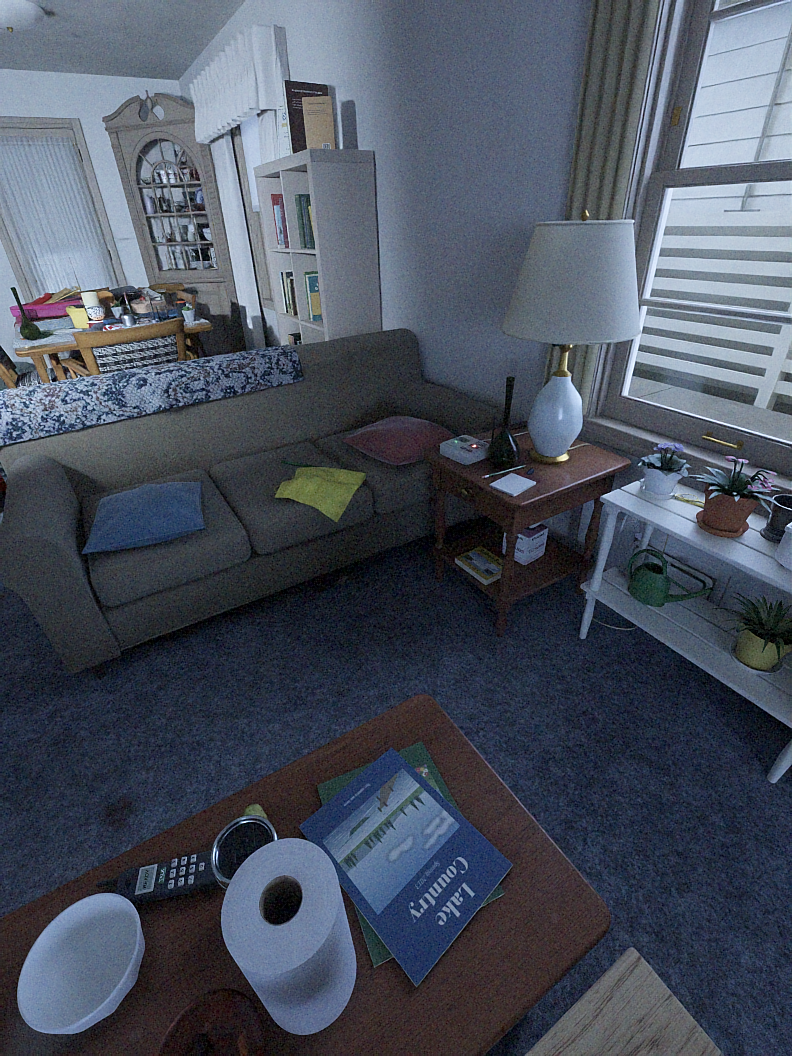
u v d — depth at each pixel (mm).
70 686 1581
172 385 1875
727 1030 858
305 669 1611
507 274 1827
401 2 1840
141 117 4320
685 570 1558
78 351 3864
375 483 1816
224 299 4814
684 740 1345
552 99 1460
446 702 1482
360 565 2087
